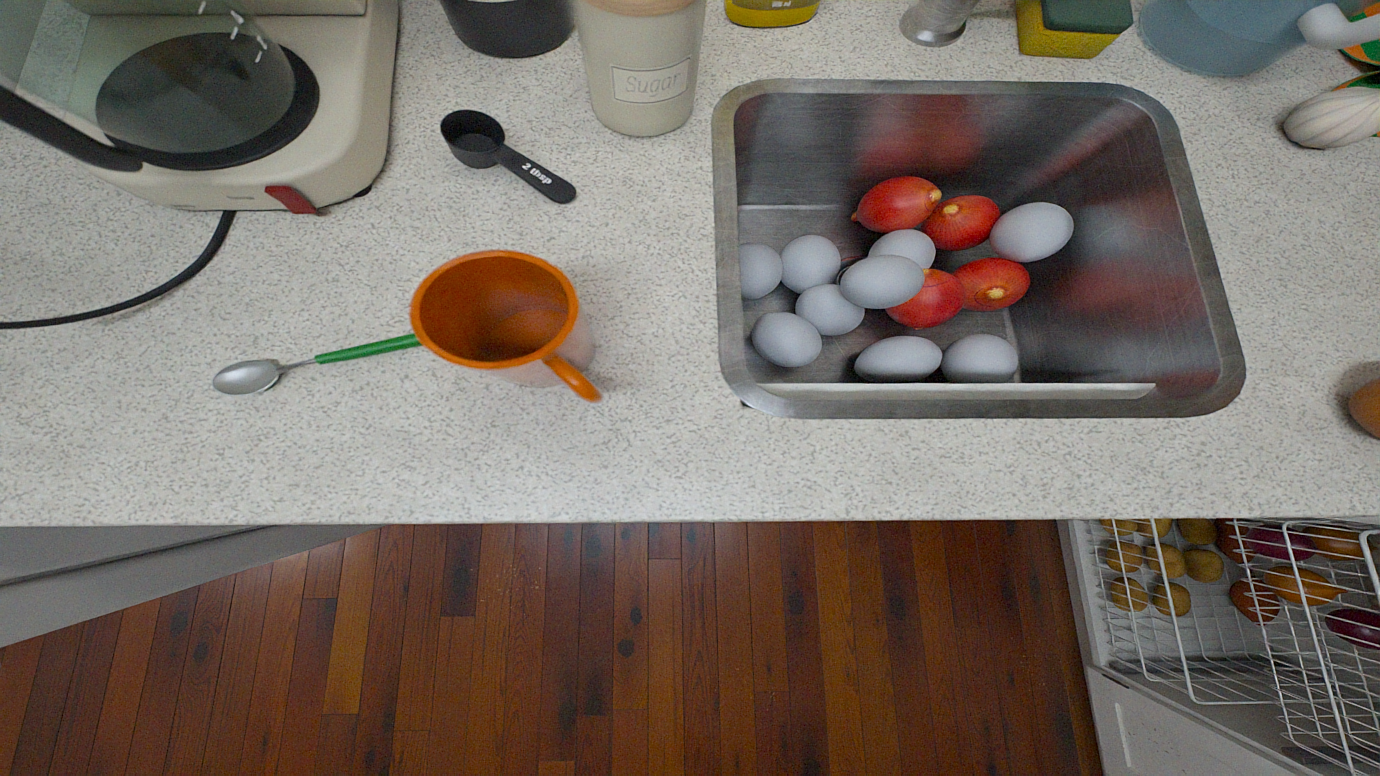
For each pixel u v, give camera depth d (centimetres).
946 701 108.7
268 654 108.0
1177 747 84.5
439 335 24.0
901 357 42.9
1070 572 114.2
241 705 105.6
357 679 107.2
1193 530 101.1
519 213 34.0
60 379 30.7
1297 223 35.1
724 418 31.1
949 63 37.7
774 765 105.2
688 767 104.8
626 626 110.8
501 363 21.8
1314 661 95.3
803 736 106.5
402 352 31.6
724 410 31.2
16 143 34.4
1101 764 106.3
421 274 32.8
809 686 108.8
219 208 32.3
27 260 32.5
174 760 103.1
